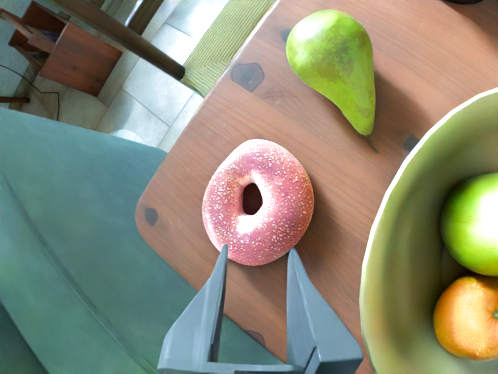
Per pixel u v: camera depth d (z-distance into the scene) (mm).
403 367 169
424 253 202
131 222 445
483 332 147
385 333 174
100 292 288
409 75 225
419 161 162
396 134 227
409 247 200
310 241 243
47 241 302
